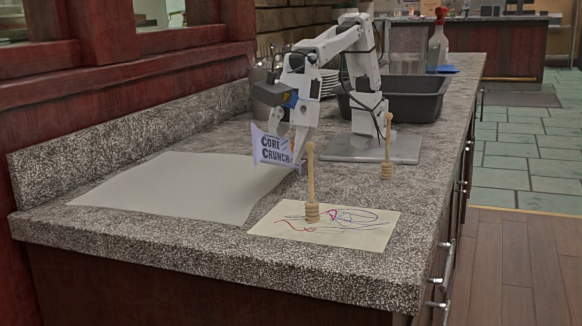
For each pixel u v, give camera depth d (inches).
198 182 33.42
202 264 24.47
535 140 169.03
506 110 214.96
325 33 33.02
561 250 95.26
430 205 28.07
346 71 74.58
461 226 107.42
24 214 29.31
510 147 161.92
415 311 20.75
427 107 45.45
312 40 30.97
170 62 43.37
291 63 30.31
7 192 29.87
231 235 25.48
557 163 144.57
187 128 45.12
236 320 25.79
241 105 54.38
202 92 47.17
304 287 22.54
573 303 78.66
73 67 35.37
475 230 105.27
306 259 22.75
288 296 24.03
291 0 69.50
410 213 27.14
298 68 29.93
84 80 34.43
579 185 127.26
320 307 23.50
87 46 35.55
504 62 257.51
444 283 29.81
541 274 87.40
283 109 30.47
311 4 75.79
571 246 96.58
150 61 40.85
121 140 37.16
